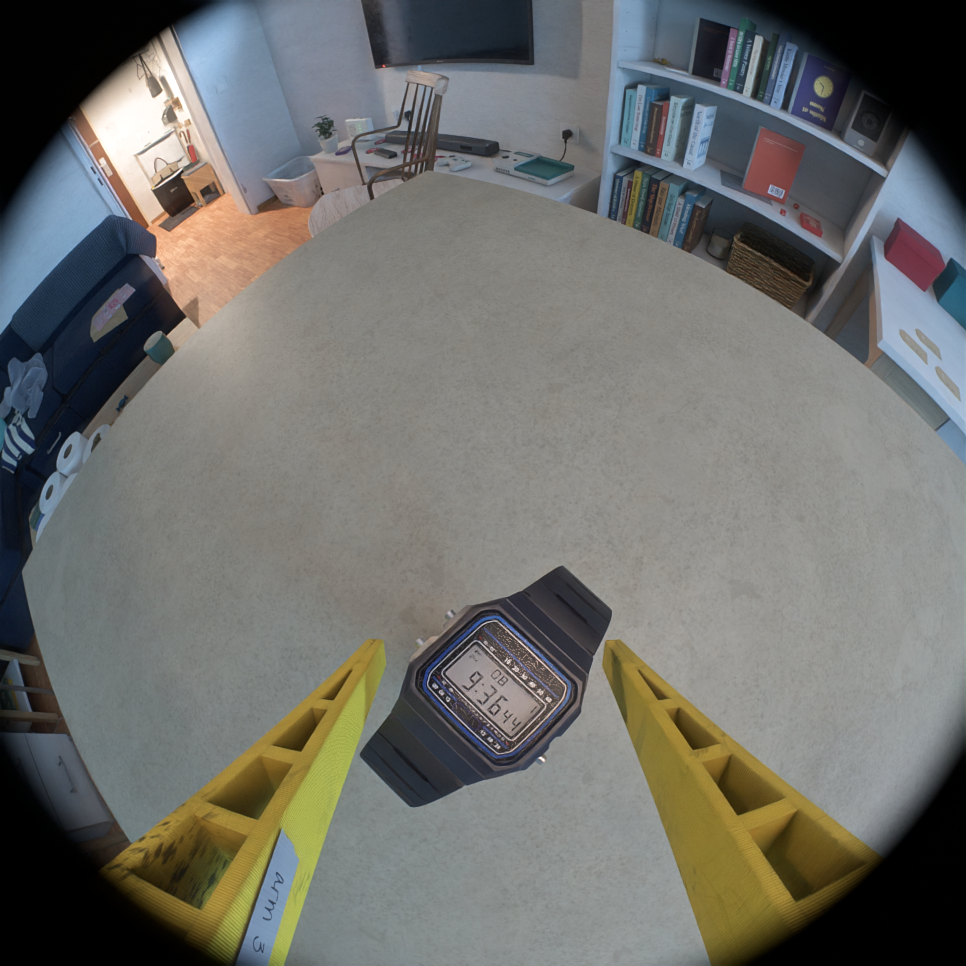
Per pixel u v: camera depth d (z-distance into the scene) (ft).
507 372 1.568
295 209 7.274
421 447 1.448
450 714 0.226
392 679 1.115
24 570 1.326
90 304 4.626
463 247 1.975
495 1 2.371
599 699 1.050
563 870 0.808
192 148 7.440
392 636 1.173
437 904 0.765
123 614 1.220
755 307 1.694
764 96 1.650
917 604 0.980
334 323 1.784
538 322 1.679
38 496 3.968
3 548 2.578
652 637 1.114
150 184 8.208
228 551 1.323
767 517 1.236
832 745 0.841
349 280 1.930
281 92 5.573
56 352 4.153
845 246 2.256
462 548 1.281
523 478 1.369
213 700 1.081
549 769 0.970
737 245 3.037
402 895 0.782
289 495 1.404
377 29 3.293
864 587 1.067
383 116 5.225
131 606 1.235
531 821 0.898
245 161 6.356
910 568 1.052
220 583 1.270
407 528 1.321
